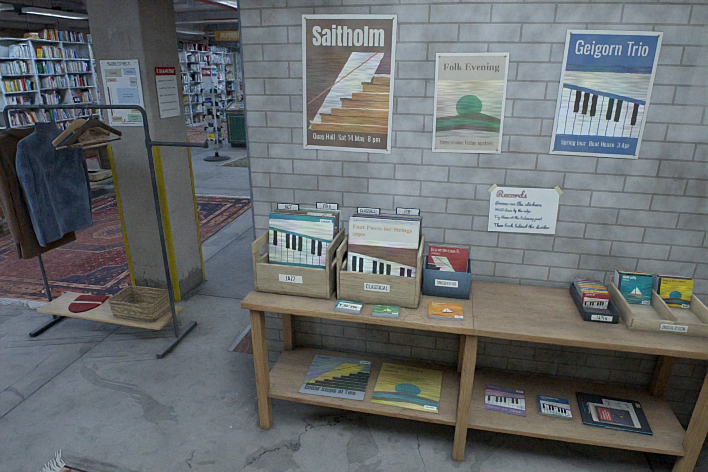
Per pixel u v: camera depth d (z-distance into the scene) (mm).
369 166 2116
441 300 1997
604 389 2168
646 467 1983
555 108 1862
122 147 3109
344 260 2079
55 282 3742
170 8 3061
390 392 2153
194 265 3643
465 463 2025
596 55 1761
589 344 1692
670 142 1809
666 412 2008
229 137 10488
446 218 2120
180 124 3301
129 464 1999
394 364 2362
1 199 2582
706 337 1703
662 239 1942
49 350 2822
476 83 1892
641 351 1657
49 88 9120
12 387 2474
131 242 3366
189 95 14138
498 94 1888
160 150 3096
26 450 2053
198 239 3668
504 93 1882
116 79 2940
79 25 10433
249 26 2016
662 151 1827
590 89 1806
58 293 3555
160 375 2608
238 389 2503
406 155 2062
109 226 5125
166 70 3073
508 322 1820
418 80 1942
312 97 2060
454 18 1830
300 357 2423
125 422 2246
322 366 2343
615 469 1978
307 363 2373
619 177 1897
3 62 8173
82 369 2646
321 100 2056
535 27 1778
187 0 8133
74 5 8108
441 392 2158
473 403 2084
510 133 1934
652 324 1735
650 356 2131
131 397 2424
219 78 15964
